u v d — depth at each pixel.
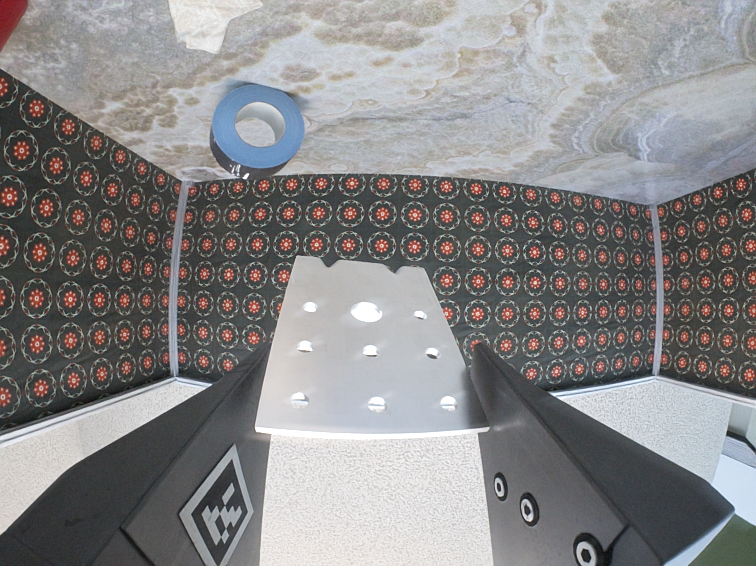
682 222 0.638
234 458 0.055
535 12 0.230
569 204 0.761
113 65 0.251
